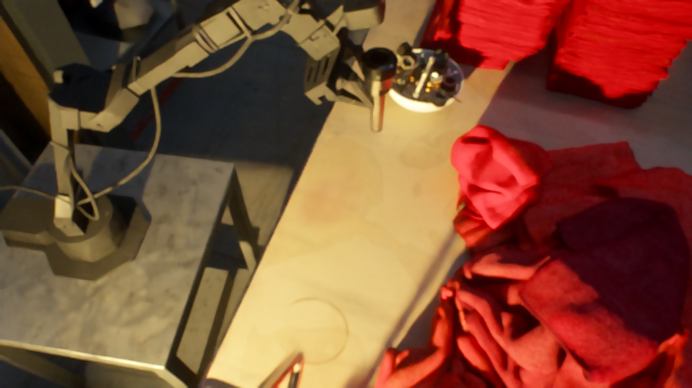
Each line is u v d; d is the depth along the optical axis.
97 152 1.096
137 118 2.157
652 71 0.873
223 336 0.665
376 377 0.637
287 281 0.718
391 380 0.550
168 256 0.938
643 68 0.873
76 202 0.793
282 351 0.655
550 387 0.517
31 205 0.942
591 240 0.599
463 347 0.577
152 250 0.945
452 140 0.896
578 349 0.465
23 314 0.861
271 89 2.286
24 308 0.868
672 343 0.485
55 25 1.466
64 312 0.865
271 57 2.430
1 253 0.935
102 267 0.912
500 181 0.746
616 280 0.519
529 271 0.563
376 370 0.642
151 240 0.959
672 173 0.732
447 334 0.576
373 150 0.878
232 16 0.573
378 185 0.830
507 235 0.730
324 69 0.585
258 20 0.557
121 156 1.090
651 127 0.926
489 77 1.006
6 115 1.906
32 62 1.514
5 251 0.938
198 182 1.049
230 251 1.756
